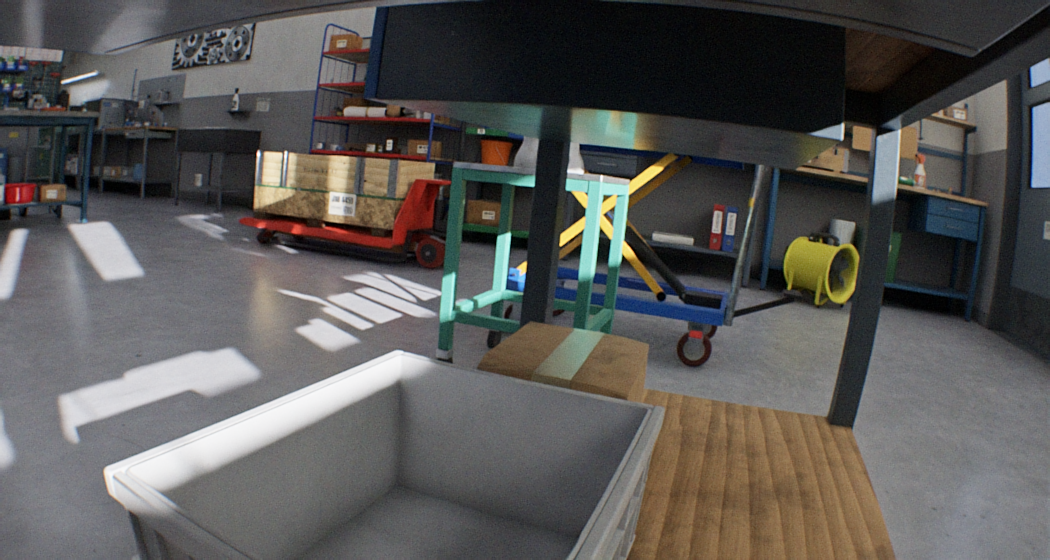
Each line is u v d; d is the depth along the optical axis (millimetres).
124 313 1839
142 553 310
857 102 923
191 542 269
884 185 917
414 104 640
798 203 4402
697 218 4695
